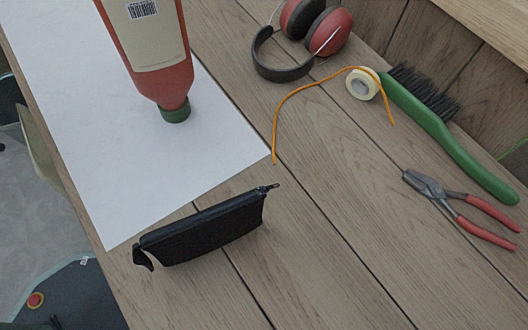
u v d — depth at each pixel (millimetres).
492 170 516
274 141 520
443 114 521
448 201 488
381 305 417
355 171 505
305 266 436
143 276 421
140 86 438
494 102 519
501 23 421
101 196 469
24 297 974
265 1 683
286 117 547
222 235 393
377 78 531
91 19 638
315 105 561
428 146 532
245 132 529
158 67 411
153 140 515
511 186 504
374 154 521
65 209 1356
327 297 419
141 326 394
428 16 540
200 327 397
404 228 466
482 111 545
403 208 480
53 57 588
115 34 360
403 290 426
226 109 549
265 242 449
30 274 1231
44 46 600
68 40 609
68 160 493
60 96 548
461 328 407
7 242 1283
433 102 533
